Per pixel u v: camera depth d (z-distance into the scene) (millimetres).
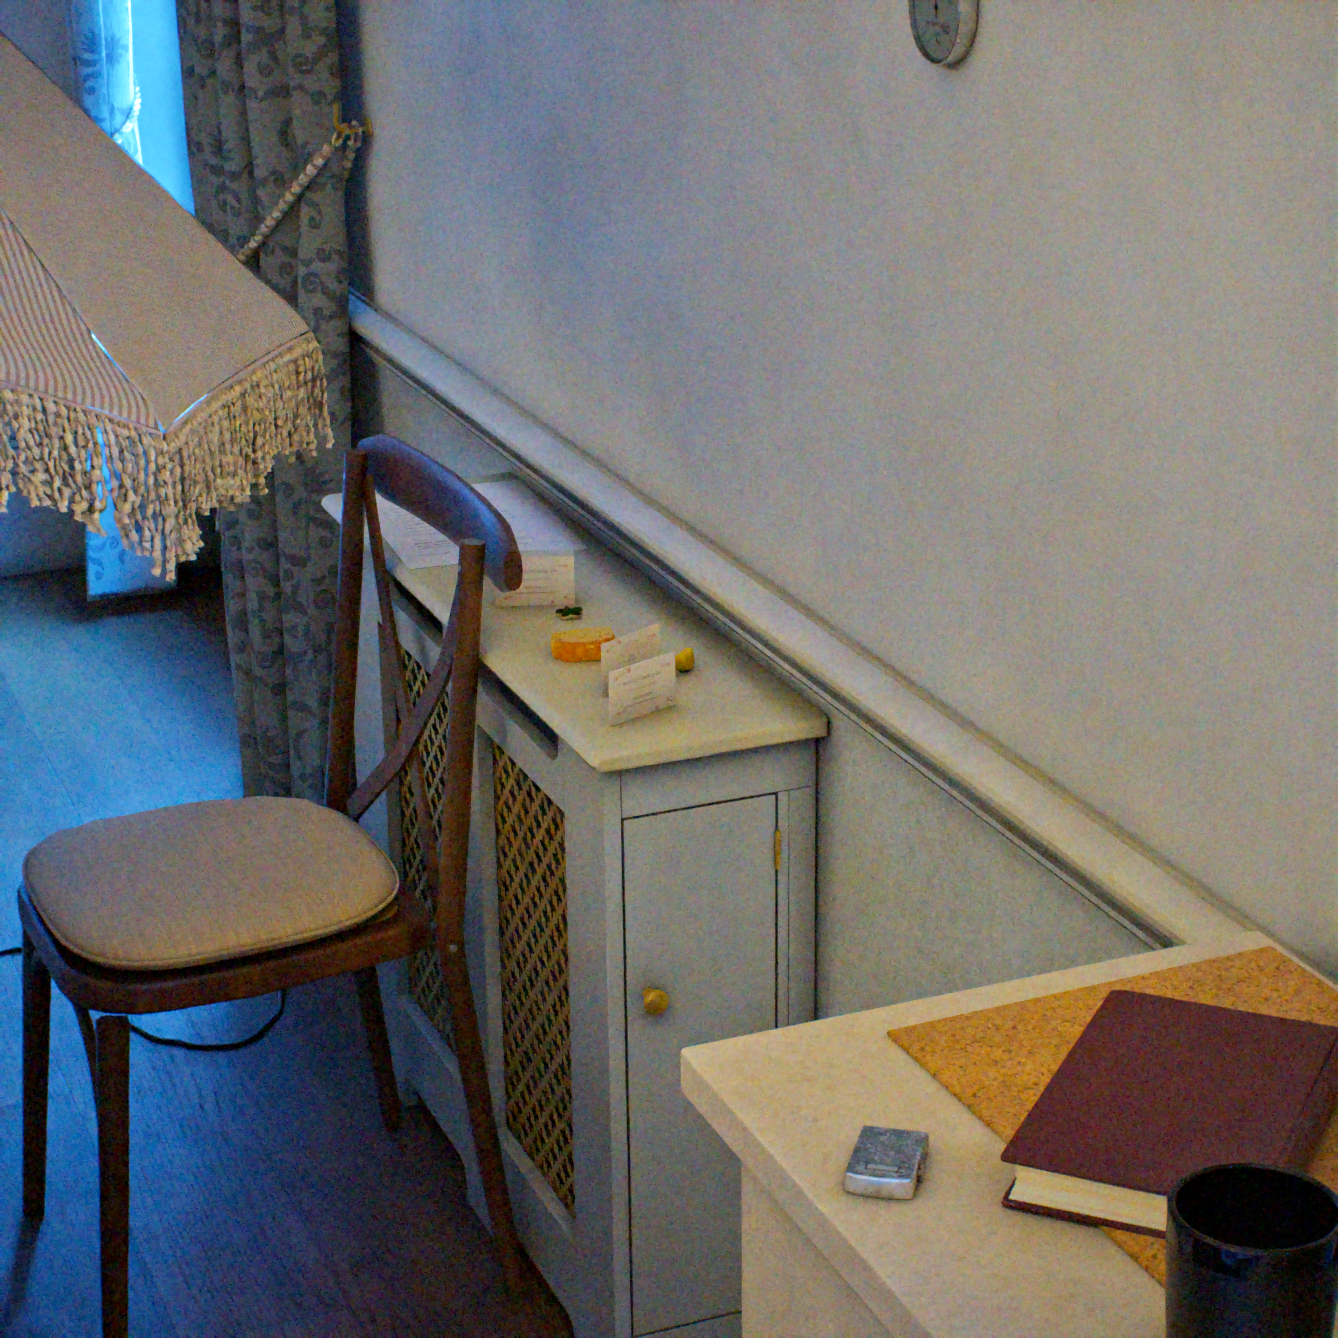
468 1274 3195
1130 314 2105
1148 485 2116
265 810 3202
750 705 2752
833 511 2647
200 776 4594
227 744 4724
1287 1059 1735
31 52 5311
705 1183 2868
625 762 2646
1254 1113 1672
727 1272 2914
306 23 3826
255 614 4244
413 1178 3395
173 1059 3685
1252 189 1934
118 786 4559
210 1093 3598
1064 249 2181
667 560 2968
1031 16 2177
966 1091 1765
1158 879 2158
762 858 2771
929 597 2485
